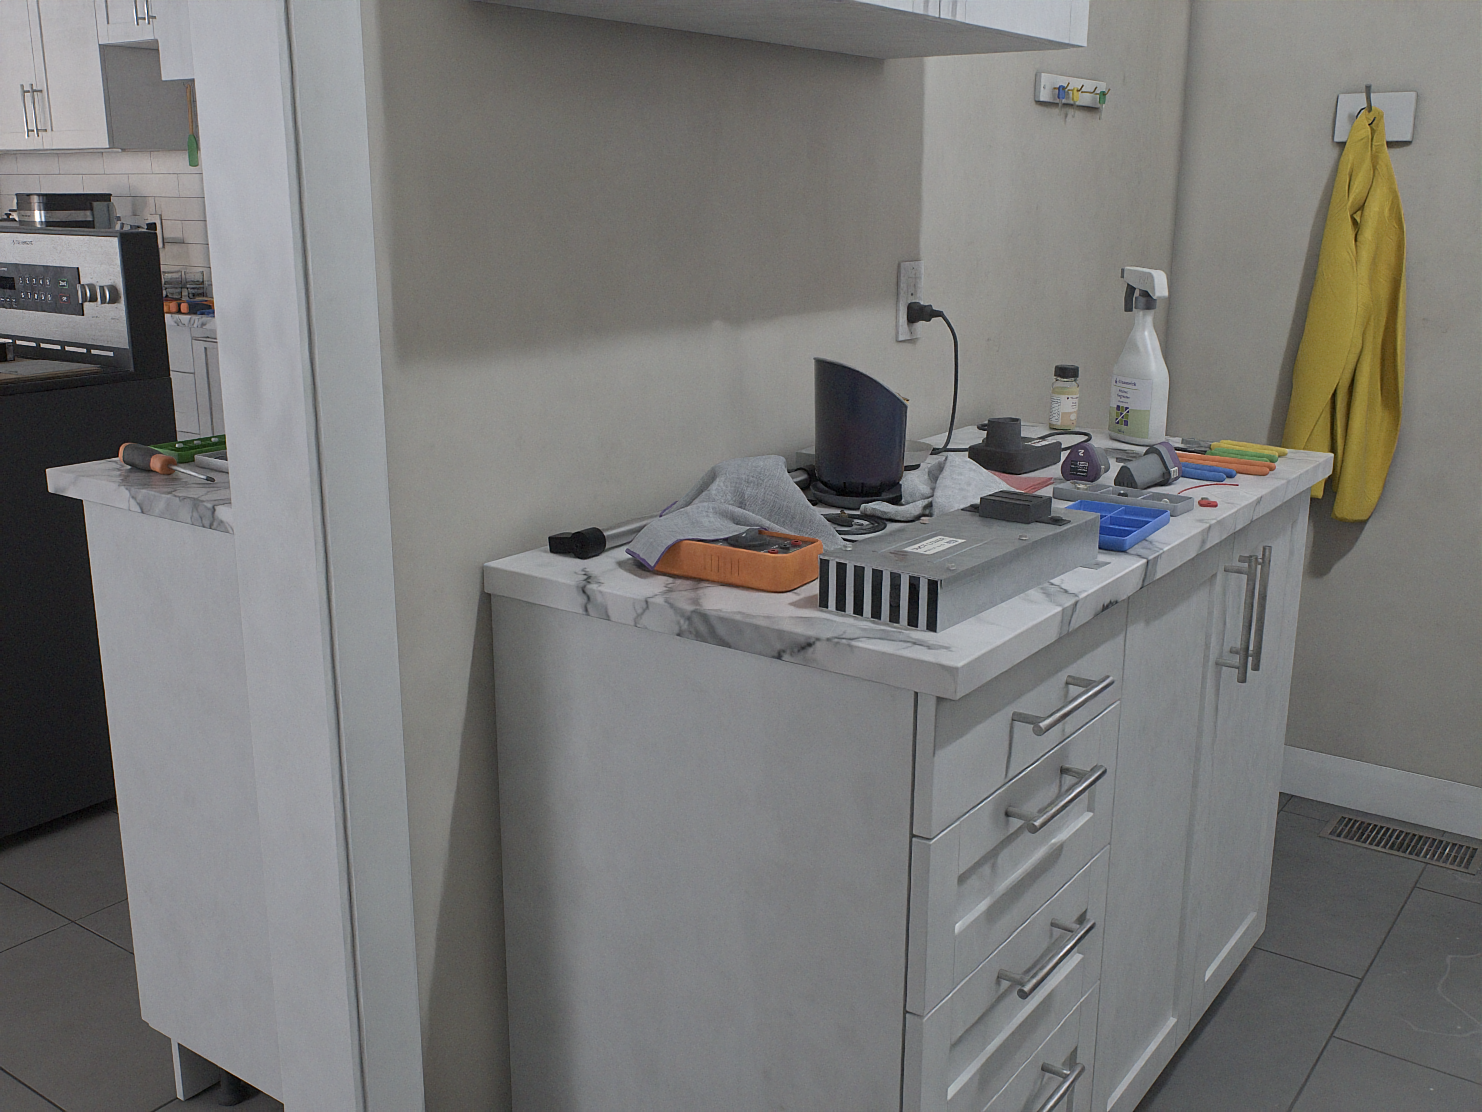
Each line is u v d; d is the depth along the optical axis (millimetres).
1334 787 3075
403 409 1390
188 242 5082
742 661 1341
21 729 2824
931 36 1701
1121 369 2222
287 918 1479
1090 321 2746
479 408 1472
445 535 1459
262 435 1339
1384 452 2852
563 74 1499
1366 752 3031
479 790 1556
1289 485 1969
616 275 1614
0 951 2473
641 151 1617
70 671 2890
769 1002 1408
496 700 1555
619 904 1506
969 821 1321
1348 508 2839
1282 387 2982
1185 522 1706
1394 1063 2171
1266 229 2938
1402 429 2862
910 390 2208
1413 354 2823
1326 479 2894
